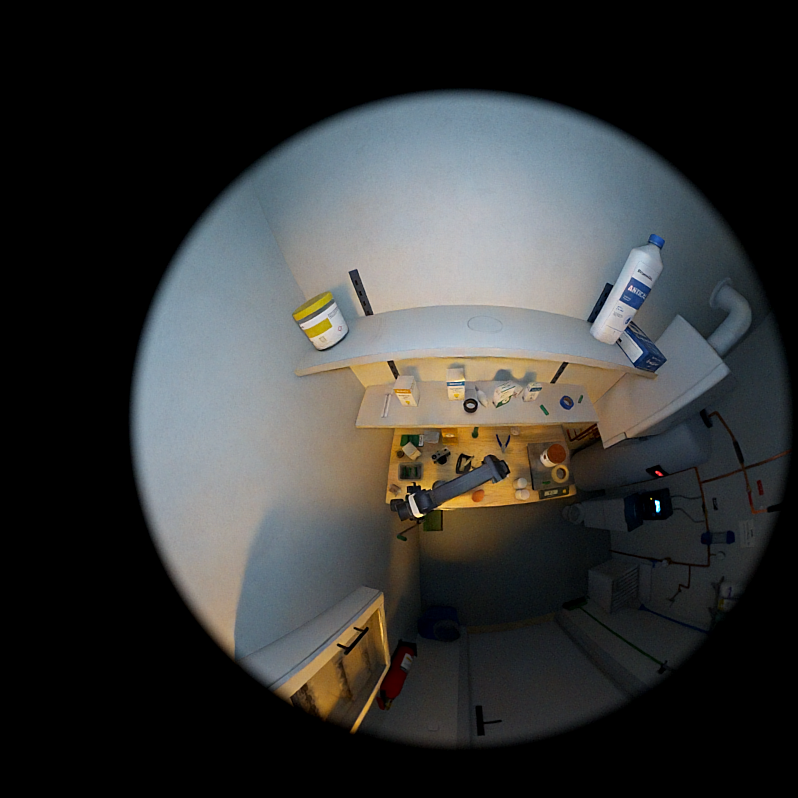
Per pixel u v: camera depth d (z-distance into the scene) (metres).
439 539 1.367
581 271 0.248
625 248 0.152
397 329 0.316
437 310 0.355
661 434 0.579
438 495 0.429
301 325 0.224
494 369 0.608
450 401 0.616
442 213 0.169
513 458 0.897
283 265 0.157
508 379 0.660
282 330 0.228
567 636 0.537
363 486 0.624
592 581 0.942
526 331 0.310
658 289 0.195
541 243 0.213
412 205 0.147
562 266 0.251
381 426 0.575
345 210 0.119
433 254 0.251
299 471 0.306
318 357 0.289
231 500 0.105
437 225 0.192
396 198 0.127
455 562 1.252
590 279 0.260
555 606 0.915
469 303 0.371
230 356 0.113
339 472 0.480
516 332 0.306
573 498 1.512
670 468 0.532
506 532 1.392
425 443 0.943
